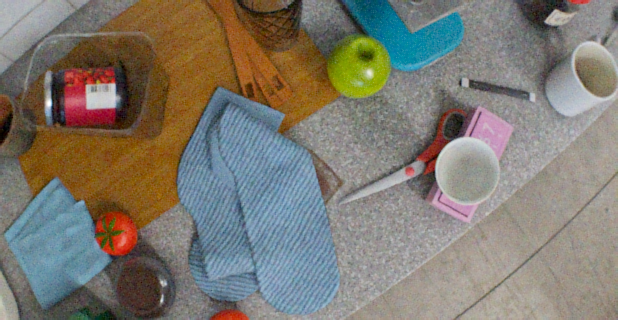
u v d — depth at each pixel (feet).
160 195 1.853
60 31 2.033
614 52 1.948
